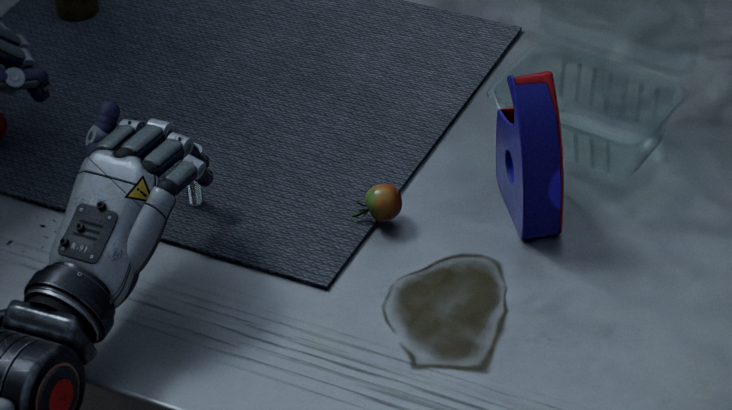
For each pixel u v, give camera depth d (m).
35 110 1.563
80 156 1.510
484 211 1.438
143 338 1.341
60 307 1.267
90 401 1.322
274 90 1.571
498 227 1.422
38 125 1.546
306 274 1.383
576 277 1.373
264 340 1.334
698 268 1.375
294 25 1.648
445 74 1.579
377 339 1.330
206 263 1.404
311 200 1.452
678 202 1.437
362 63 1.597
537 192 1.376
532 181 1.370
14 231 1.444
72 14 1.663
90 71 1.605
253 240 1.417
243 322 1.350
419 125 1.523
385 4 1.669
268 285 1.381
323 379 1.300
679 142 1.497
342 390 1.291
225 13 1.669
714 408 1.262
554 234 1.408
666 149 1.490
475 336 1.328
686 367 1.294
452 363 1.307
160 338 1.341
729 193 1.443
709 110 1.529
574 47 1.609
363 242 1.415
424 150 1.496
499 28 1.631
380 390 1.289
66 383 1.243
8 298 1.382
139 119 1.547
